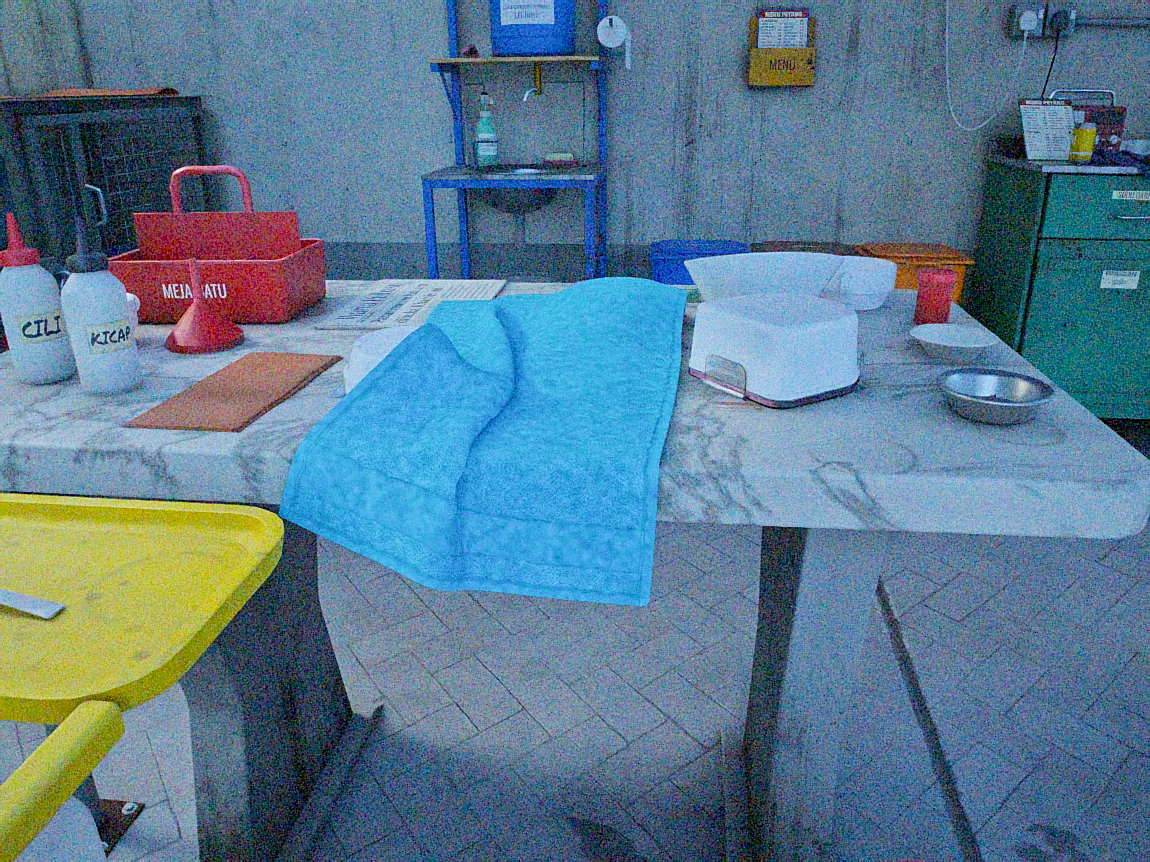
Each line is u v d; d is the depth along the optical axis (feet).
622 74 9.035
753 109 9.019
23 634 1.630
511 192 8.316
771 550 3.698
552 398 2.706
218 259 3.850
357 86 9.371
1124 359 7.999
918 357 3.144
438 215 9.797
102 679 1.421
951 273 3.445
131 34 9.419
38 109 6.963
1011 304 8.204
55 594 1.764
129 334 2.818
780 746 3.398
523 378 2.835
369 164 9.669
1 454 2.454
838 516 2.235
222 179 9.913
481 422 2.409
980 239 9.121
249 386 2.860
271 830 3.940
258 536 1.965
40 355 2.902
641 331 3.193
